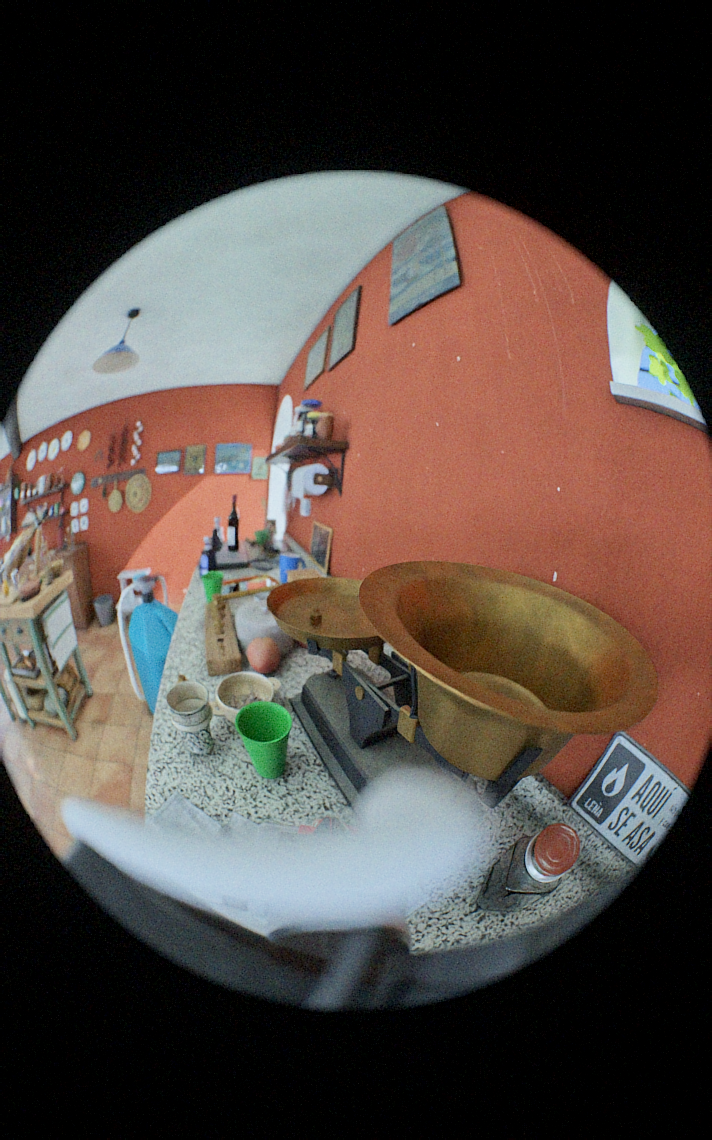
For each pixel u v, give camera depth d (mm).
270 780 380
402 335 592
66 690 1054
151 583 1398
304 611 539
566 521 307
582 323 156
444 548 567
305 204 241
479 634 312
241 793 343
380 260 588
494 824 303
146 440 2139
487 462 434
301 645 769
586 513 273
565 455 287
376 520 823
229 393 2385
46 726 788
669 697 133
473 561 494
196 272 518
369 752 385
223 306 932
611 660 170
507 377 345
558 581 330
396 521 727
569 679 224
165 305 684
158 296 564
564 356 224
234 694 531
